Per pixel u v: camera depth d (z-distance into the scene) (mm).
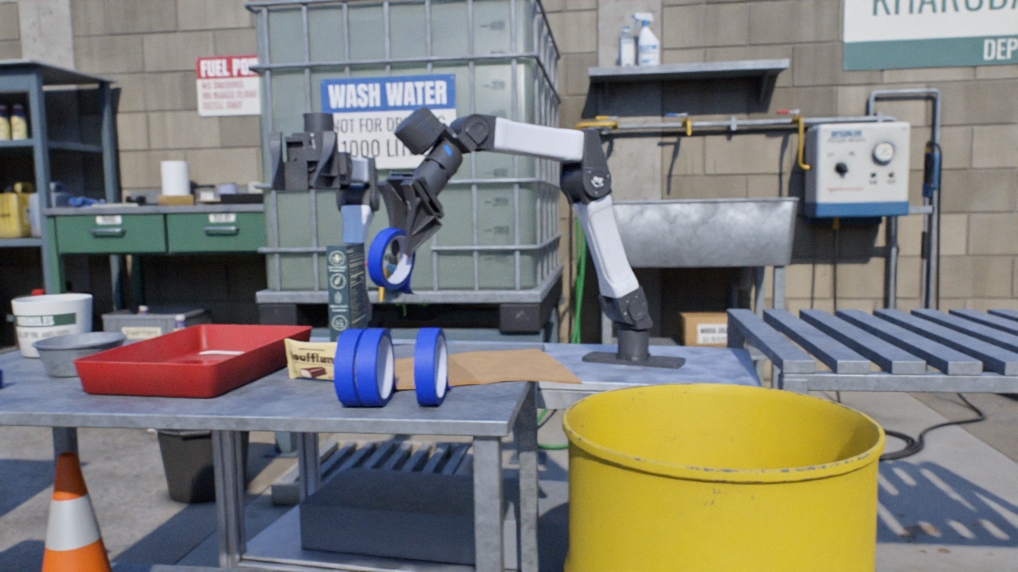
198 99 3946
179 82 3957
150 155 4019
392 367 1006
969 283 3550
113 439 2945
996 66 3441
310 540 1616
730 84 3598
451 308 3185
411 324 3925
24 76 3442
